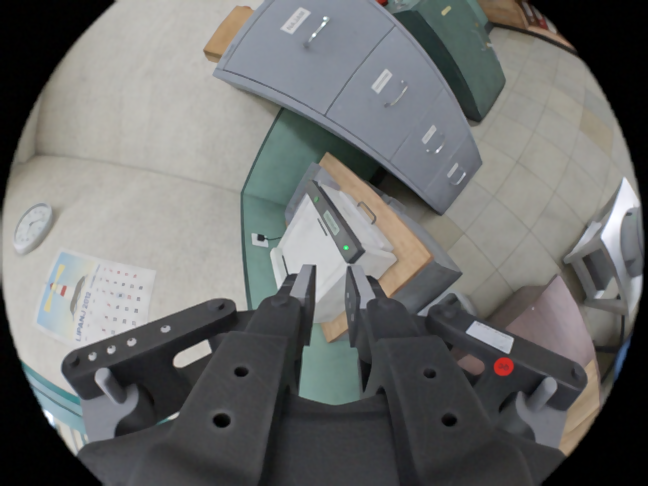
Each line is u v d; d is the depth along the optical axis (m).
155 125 0.634
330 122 0.491
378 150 0.610
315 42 0.296
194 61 0.488
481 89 0.577
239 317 0.052
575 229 0.329
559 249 0.423
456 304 0.889
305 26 0.251
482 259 0.814
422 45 0.484
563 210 0.397
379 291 0.073
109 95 0.309
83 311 0.217
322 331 0.741
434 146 0.659
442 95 0.481
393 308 0.051
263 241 0.935
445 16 0.247
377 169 1.411
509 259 0.680
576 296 0.289
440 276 0.625
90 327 0.215
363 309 0.060
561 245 0.413
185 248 0.646
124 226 0.497
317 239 0.593
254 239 0.919
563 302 0.140
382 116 0.515
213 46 0.271
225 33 0.252
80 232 0.312
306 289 0.066
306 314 0.062
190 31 0.329
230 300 0.053
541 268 0.512
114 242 0.428
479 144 0.837
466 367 0.287
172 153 0.802
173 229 0.665
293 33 0.261
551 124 0.347
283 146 1.060
